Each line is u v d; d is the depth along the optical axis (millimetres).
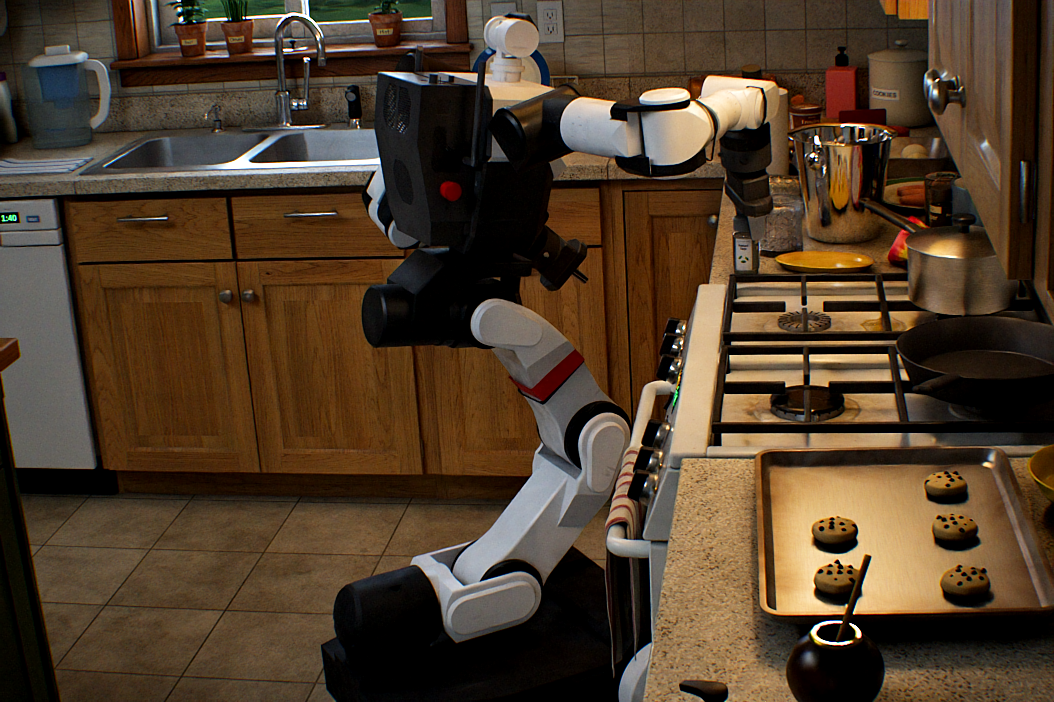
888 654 1584
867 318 2620
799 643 1475
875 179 2964
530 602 3089
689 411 2235
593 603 3241
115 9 4450
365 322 2915
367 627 2974
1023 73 1158
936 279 2469
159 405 4173
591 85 4321
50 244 4040
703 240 3835
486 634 3188
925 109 3968
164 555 3995
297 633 3580
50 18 4494
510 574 3067
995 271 2446
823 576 1675
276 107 4386
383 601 2991
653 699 1535
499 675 3033
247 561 3942
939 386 2018
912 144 3642
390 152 2859
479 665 3073
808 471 1979
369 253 3947
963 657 1566
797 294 2755
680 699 1532
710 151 3832
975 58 1392
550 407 3050
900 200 3231
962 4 1471
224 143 4400
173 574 3891
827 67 4224
